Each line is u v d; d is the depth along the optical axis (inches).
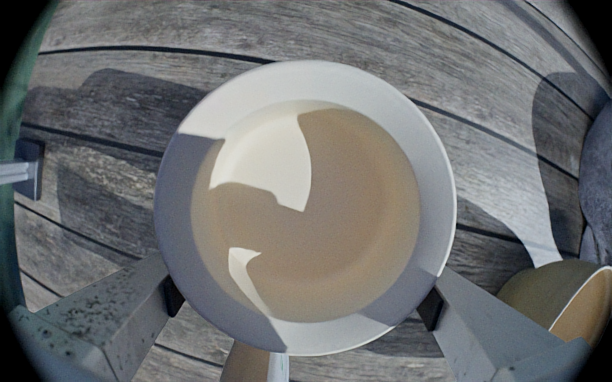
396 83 8.35
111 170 8.41
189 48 7.97
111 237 8.73
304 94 2.60
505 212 9.06
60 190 8.40
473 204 8.96
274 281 3.71
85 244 8.73
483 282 9.41
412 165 2.74
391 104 2.54
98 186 8.46
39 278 8.89
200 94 8.21
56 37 7.41
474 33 8.11
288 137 3.54
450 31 8.10
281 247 3.72
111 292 2.23
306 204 3.66
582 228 9.40
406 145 2.68
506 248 9.26
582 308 7.42
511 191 8.96
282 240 3.71
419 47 8.18
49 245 8.69
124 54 7.84
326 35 8.07
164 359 9.49
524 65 8.29
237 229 3.67
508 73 8.34
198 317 9.22
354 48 8.16
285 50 8.11
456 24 8.06
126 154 8.36
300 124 3.51
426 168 2.68
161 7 7.66
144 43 7.84
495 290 9.50
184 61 8.02
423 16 8.01
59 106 7.93
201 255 2.83
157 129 8.30
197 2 7.72
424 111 8.49
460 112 8.52
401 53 8.21
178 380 9.66
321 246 3.74
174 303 2.76
